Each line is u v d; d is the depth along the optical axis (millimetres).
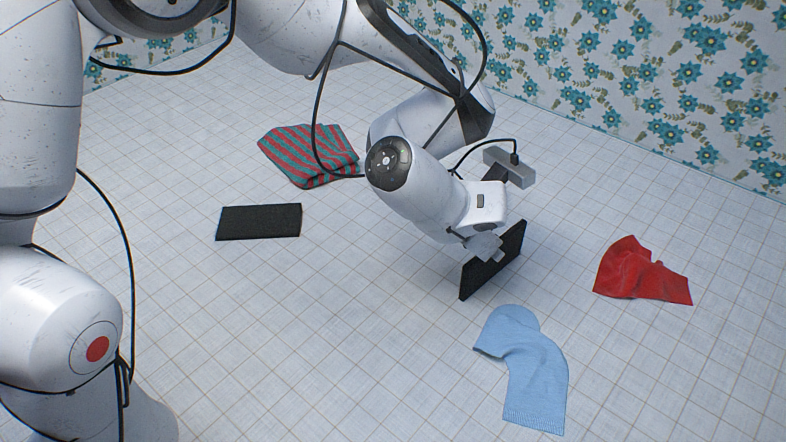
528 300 895
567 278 929
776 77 954
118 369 505
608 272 935
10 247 479
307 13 535
